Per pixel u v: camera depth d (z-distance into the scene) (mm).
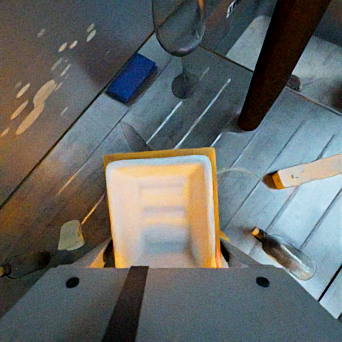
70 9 324
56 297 85
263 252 345
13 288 405
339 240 331
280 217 354
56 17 315
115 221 160
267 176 375
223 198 379
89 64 413
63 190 441
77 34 357
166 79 466
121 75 456
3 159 388
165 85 462
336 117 380
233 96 426
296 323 73
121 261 165
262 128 399
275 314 77
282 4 173
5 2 258
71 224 405
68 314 77
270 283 95
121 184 165
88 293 88
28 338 66
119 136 450
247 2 604
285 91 410
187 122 430
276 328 71
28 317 75
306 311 79
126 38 448
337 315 304
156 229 187
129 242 174
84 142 457
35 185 451
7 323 72
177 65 470
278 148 384
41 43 321
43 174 455
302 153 374
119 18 404
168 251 188
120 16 403
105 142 452
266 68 237
